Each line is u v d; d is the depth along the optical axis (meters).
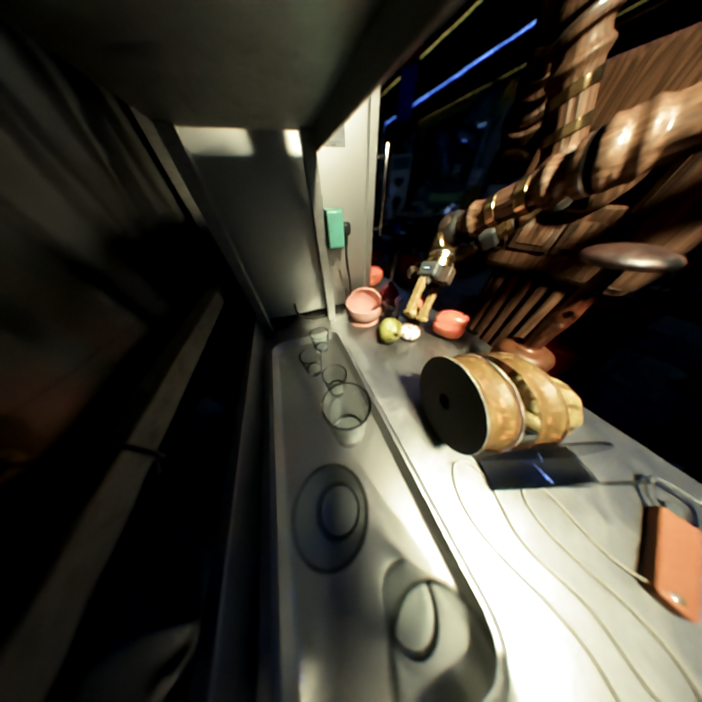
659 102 0.157
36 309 0.142
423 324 0.503
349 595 0.165
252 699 0.130
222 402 0.338
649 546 0.176
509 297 0.533
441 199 4.639
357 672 0.138
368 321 0.492
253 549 0.180
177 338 0.232
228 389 0.373
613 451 0.245
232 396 0.381
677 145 0.161
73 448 0.131
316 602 0.163
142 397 0.161
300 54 0.133
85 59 0.126
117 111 0.276
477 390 0.179
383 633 0.150
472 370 0.198
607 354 1.306
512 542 0.187
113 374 0.174
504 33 2.644
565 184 0.216
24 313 0.137
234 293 0.561
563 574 0.170
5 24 0.169
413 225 2.280
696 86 0.149
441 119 4.096
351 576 0.173
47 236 0.167
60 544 0.092
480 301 0.608
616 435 0.261
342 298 0.569
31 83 0.179
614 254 0.175
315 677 0.138
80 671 0.110
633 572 0.166
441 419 0.249
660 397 1.150
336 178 0.363
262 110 0.211
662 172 0.313
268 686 0.137
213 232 0.309
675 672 0.134
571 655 0.141
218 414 0.320
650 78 0.257
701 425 0.965
